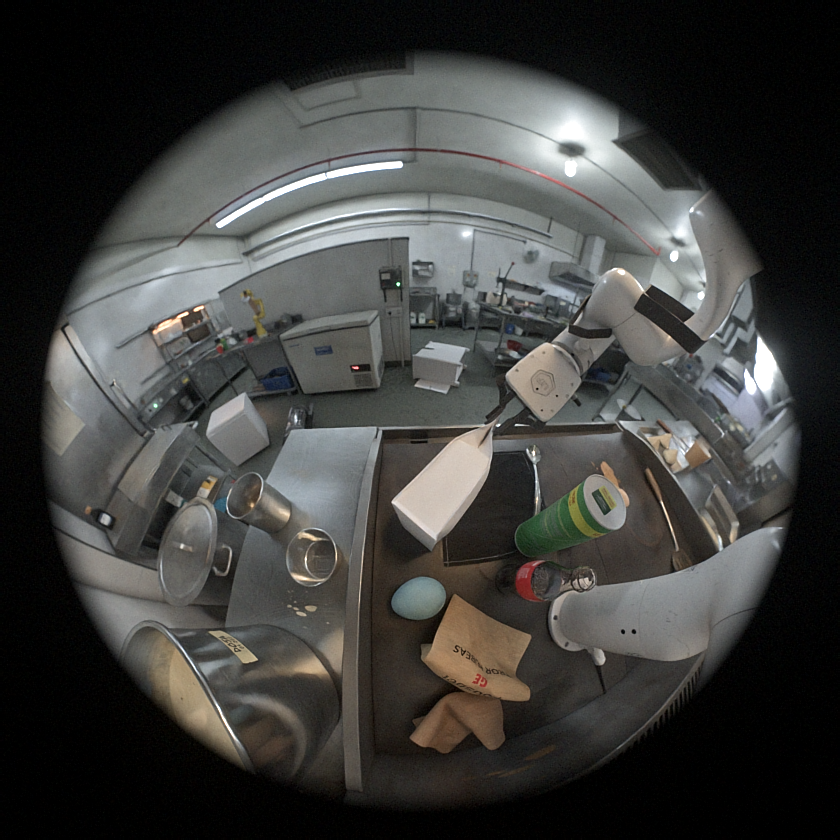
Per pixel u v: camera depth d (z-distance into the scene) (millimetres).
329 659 122
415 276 3344
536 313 2191
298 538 222
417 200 2134
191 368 1571
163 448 348
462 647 119
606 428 493
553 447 398
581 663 84
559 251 2670
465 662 100
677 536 158
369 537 242
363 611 159
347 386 1940
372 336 1604
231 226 1227
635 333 114
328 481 338
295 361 1626
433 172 1305
